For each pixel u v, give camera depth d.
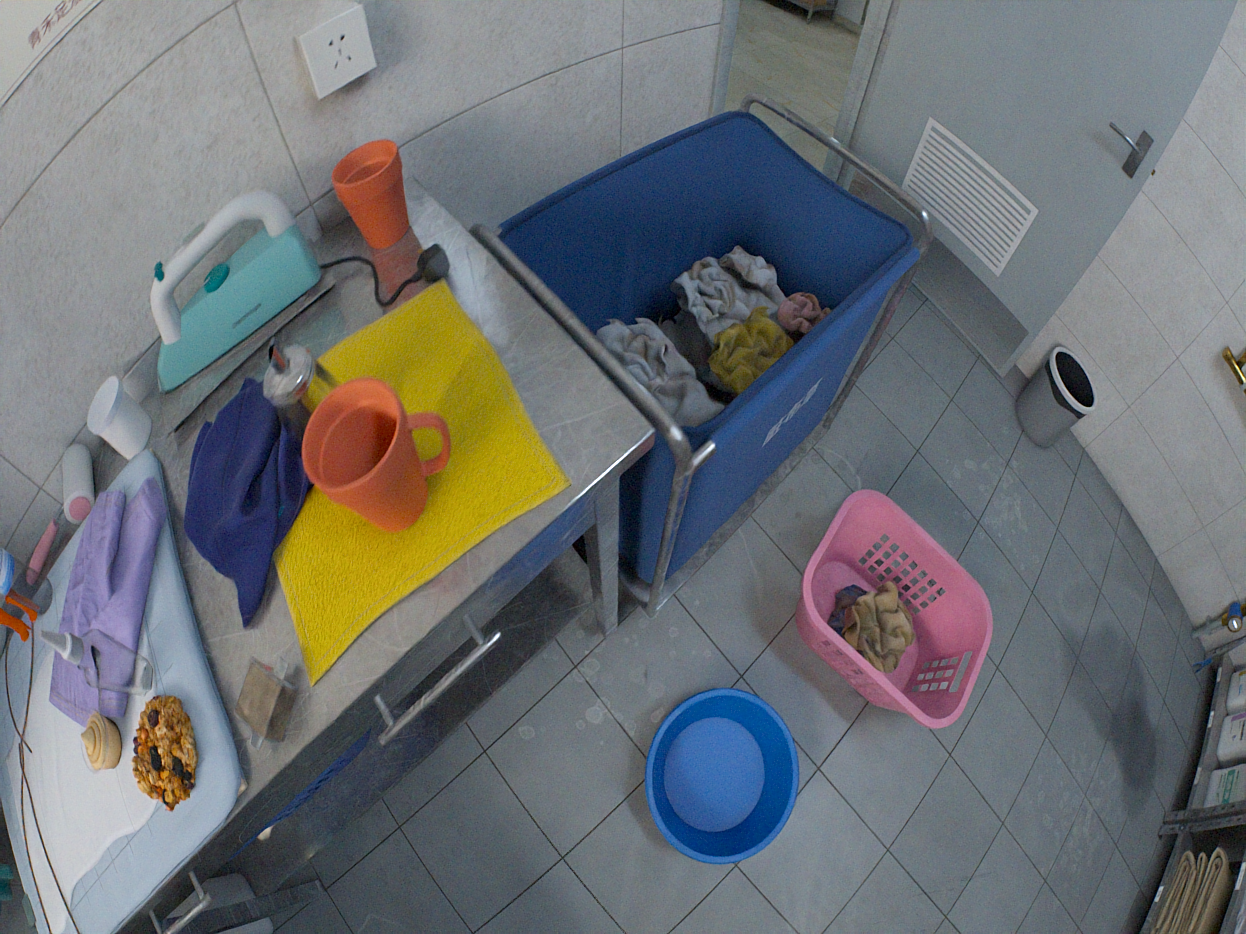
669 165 0.901
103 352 0.412
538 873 1.037
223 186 0.444
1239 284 0.661
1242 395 0.788
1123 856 0.950
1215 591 1.106
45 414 0.359
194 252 0.406
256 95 0.401
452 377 0.511
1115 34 0.594
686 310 1.086
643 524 0.871
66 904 0.215
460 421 0.491
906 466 1.476
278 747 0.365
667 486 0.726
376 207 0.530
